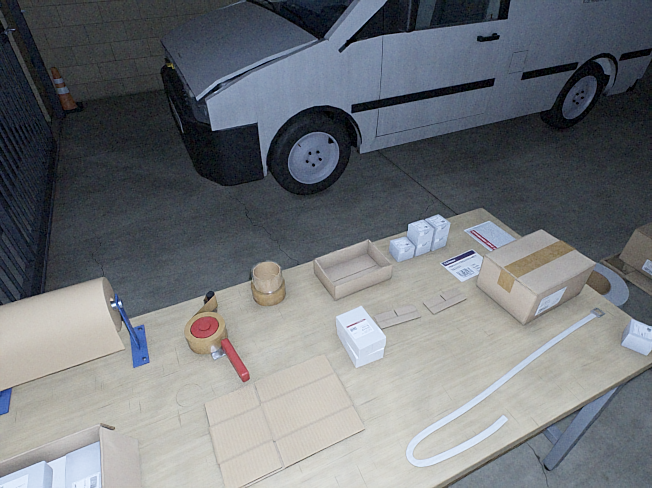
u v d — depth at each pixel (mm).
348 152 3064
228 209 3040
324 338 1130
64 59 4531
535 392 996
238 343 1121
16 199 2418
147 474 861
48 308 908
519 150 3719
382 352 1063
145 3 4553
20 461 778
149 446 907
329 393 993
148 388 1018
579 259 1177
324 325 1165
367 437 916
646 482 1563
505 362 1063
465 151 3718
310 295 1257
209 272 2509
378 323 1164
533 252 1203
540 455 1645
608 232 2766
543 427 951
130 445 859
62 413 969
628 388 1869
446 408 967
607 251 2613
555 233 2765
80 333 930
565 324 1157
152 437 922
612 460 1626
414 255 1394
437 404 975
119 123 4321
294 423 936
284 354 1091
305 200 3121
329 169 3112
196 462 879
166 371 1055
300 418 945
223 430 925
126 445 848
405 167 3501
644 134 3946
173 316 1199
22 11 3844
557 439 1497
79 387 1022
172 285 2425
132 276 2490
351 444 904
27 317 892
